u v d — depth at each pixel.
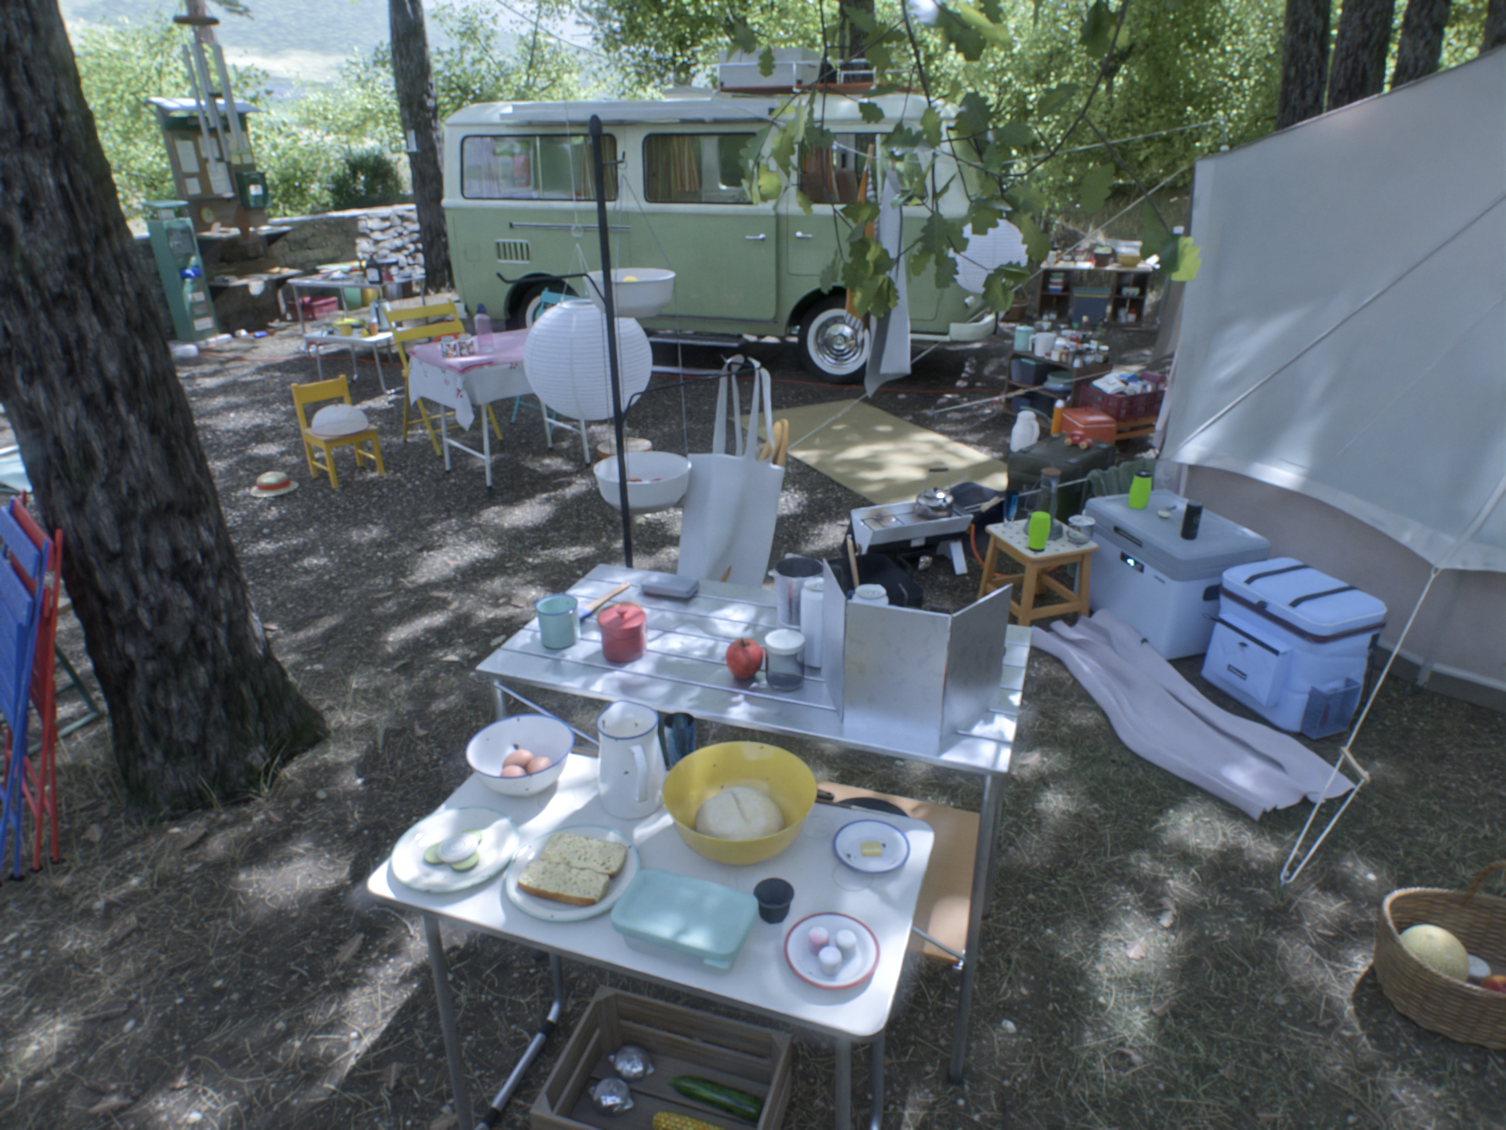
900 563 4.042
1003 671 1.745
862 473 5.088
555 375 2.751
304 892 2.307
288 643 3.447
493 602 3.734
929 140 1.884
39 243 1.990
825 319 6.728
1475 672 2.985
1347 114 3.795
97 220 2.076
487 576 3.959
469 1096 1.814
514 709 3.037
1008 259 3.448
